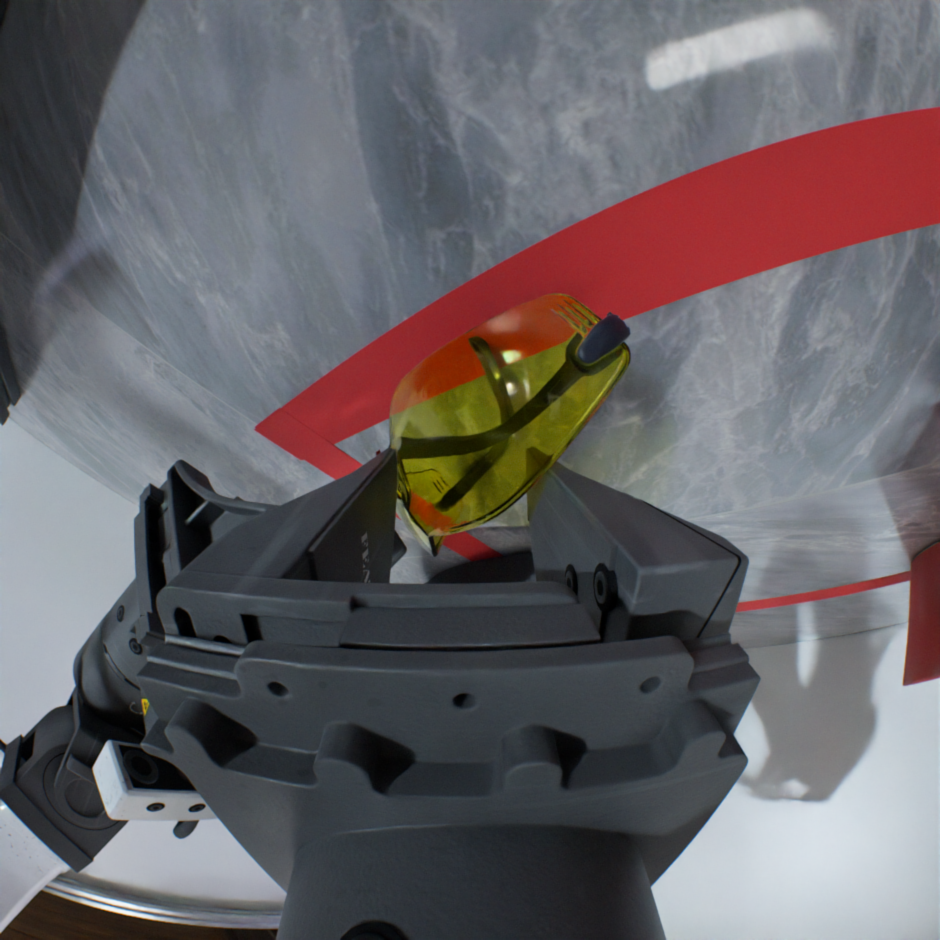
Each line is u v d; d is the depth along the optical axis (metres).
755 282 0.095
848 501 0.166
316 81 0.070
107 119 0.068
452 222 0.104
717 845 0.353
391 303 0.133
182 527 0.156
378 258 0.118
